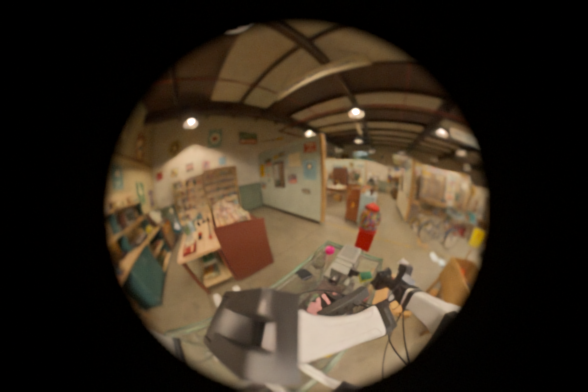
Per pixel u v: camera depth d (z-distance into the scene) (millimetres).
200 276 1117
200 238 1068
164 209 1734
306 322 54
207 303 699
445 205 1476
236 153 3653
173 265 1020
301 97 2381
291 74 1150
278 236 2609
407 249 1409
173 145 1449
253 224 1352
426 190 2577
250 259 1388
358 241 896
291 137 5560
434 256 758
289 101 2633
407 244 1548
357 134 5597
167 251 1166
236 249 1203
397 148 5424
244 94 1703
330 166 8074
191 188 2571
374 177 7397
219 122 2542
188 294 661
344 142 8144
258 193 4962
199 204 2945
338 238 2366
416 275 747
